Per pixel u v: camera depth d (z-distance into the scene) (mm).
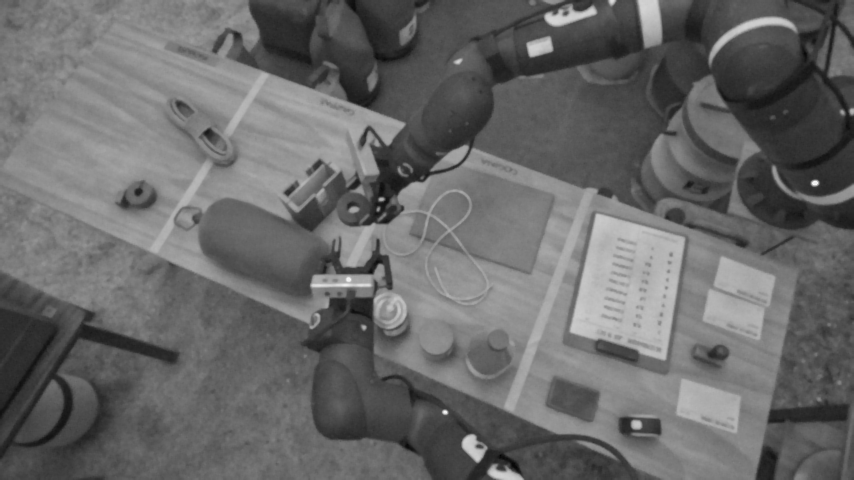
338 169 1170
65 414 1618
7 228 2056
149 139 1348
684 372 1125
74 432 1681
